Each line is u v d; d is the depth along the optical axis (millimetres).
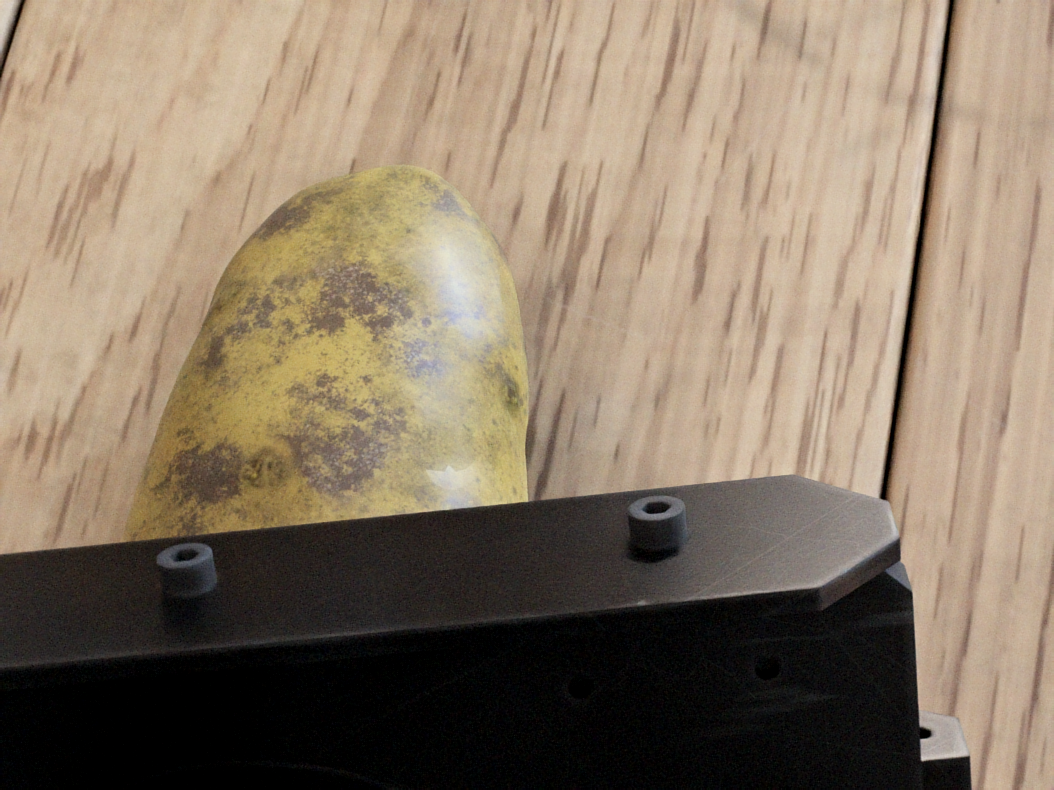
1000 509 310
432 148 332
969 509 310
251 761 215
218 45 339
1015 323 319
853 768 216
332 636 200
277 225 297
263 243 296
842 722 214
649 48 336
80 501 316
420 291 288
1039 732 299
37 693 212
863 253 324
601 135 332
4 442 319
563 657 211
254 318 288
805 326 320
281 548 215
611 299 323
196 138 334
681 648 211
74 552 219
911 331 321
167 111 336
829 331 320
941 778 236
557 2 339
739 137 331
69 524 315
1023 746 299
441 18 339
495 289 295
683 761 215
